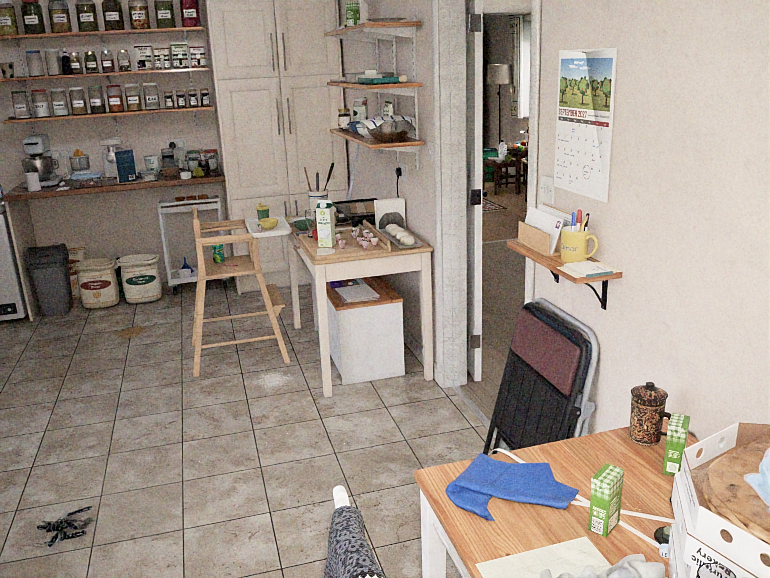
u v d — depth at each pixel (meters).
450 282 3.394
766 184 1.372
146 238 5.396
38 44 4.779
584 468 1.553
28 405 3.550
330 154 5.022
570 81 2.023
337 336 3.675
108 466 2.971
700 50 1.501
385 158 4.116
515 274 5.365
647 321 1.821
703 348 1.619
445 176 3.219
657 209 1.722
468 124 3.314
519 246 2.187
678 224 1.651
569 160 2.083
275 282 5.243
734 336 1.514
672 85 1.606
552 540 1.325
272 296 4.018
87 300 4.928
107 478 2.882
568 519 1.384
